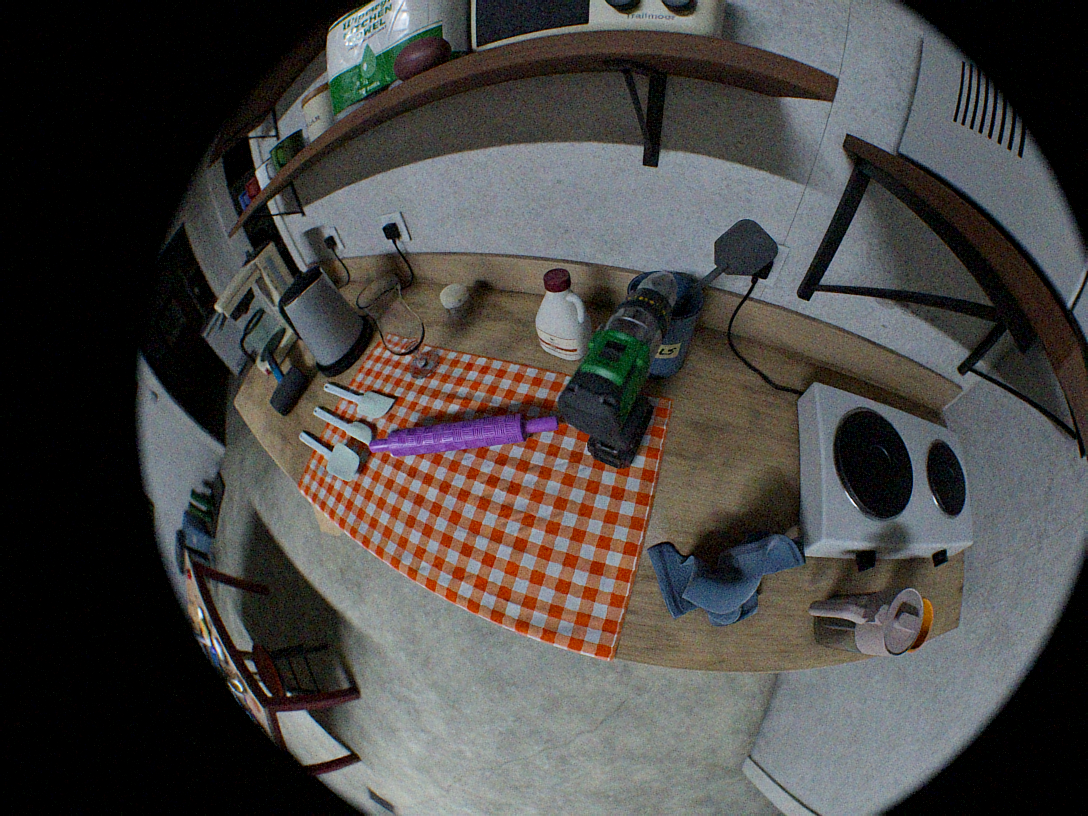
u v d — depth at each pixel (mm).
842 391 426
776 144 276
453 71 105
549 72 202
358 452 402
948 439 383
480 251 558
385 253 591
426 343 536
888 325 441
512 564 345
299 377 428
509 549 355
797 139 258
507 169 392
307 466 371
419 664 781
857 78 135
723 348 556
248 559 699
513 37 127
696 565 326
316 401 448
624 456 388
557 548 361
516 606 315
